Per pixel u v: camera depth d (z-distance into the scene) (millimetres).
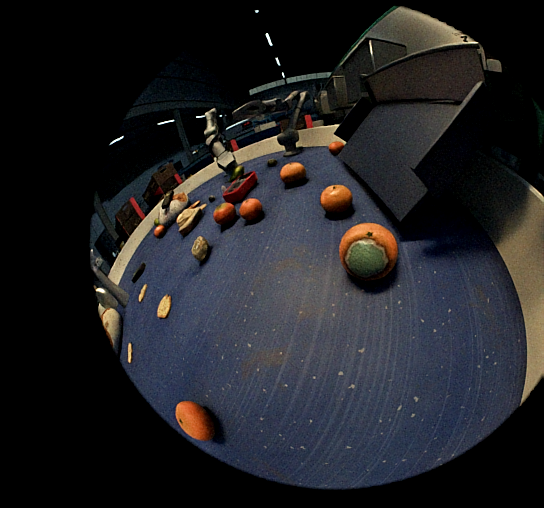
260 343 118
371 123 301
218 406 55
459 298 121
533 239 75
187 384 60
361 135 328
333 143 500
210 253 224
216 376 83
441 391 62
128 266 293
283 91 9038
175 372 65
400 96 205
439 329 106
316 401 78
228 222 272
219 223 259
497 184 142
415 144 171
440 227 198
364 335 118
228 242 238
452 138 88
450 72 63
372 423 57
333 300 147
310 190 326
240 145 1969
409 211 164
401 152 193
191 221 303
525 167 89
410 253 174
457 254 160
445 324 107
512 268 111
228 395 70
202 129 8713
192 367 82
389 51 198
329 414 68
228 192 342
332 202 218
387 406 67
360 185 314
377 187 225
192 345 104
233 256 210
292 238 220
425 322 115
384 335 115
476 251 156
